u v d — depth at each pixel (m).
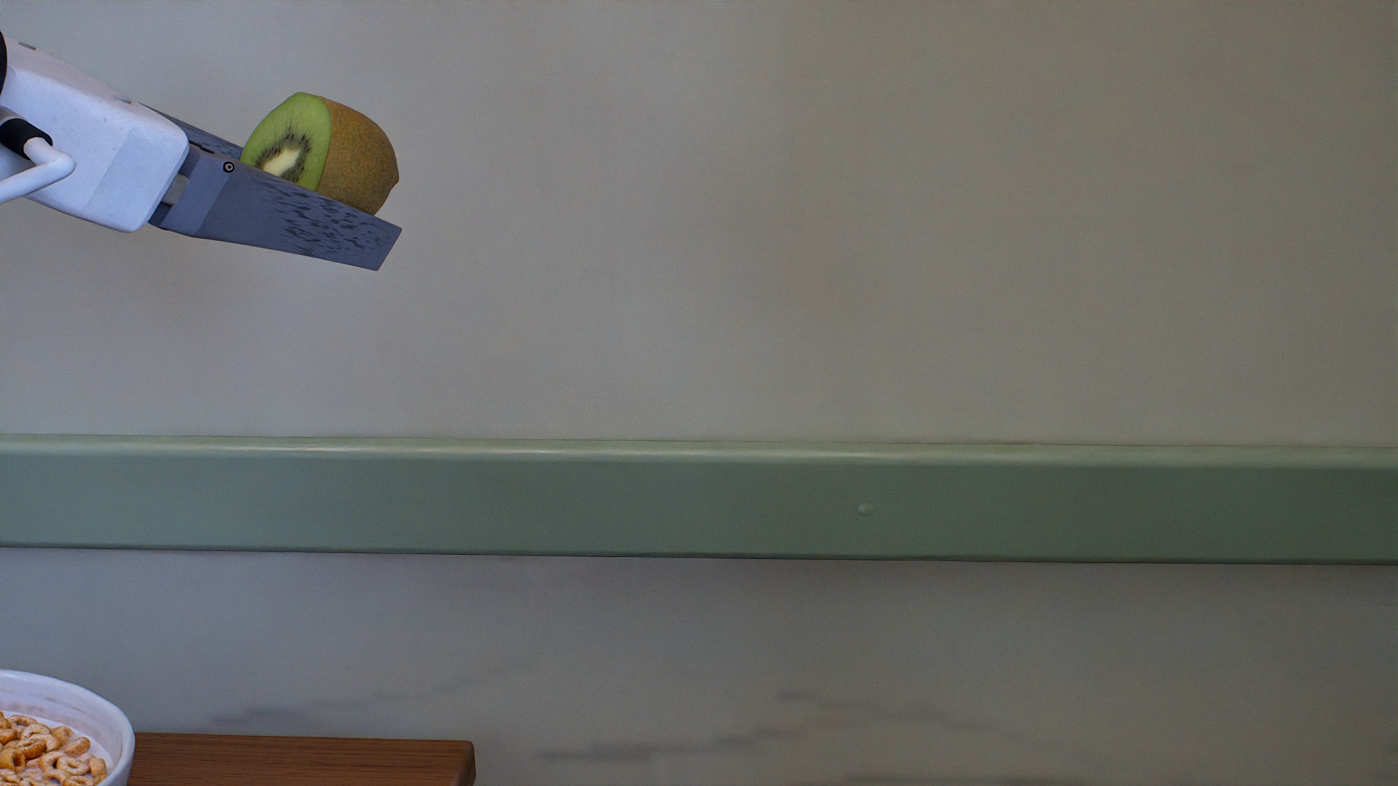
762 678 1.394
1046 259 1.305
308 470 1.351
